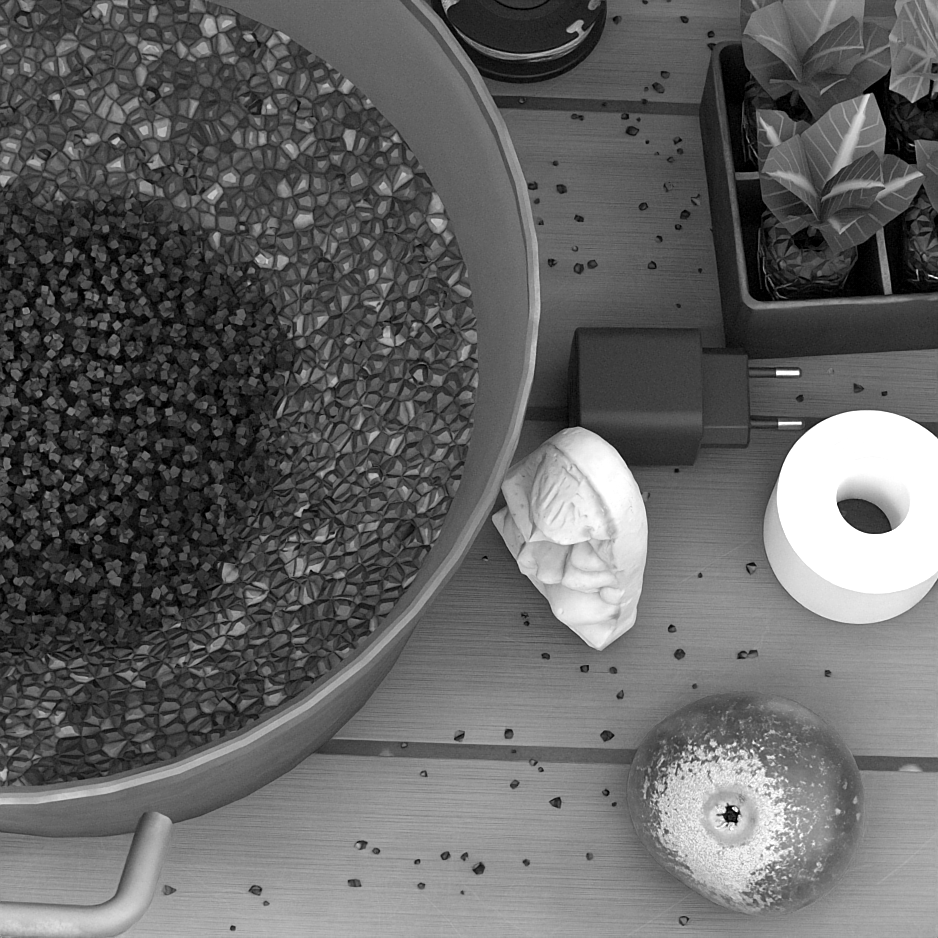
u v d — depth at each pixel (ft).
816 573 2.857
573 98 3.173
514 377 2.495
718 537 2.997
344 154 2.773
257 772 2.715
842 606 2.911
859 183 2.778
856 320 2.964
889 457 2.893
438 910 2.857
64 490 2.753
